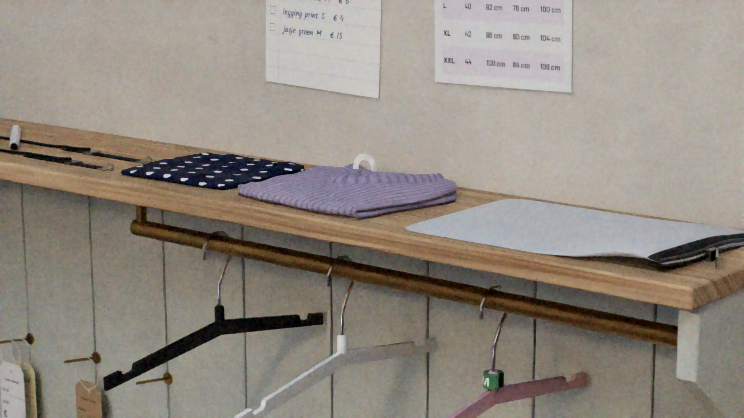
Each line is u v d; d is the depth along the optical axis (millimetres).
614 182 1351
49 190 1825
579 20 1348
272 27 1577
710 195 1294
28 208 1856
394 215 1335
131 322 1769
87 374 1835
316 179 1443
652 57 1308
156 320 1741
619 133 1340
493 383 1258
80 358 1799
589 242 1209
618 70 1331
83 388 1820
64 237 1821
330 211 1333
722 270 1146
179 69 1676
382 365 1535
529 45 1382
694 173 1300
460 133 1449
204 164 1546
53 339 1866
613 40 1329
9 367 1879
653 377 1342
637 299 1131
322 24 1533
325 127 1555
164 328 1735
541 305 1216
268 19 1578
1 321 1927
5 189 1879
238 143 1637
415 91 1475
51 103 1823
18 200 1866
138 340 1766
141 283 1747
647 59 1311
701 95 1285
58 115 1818
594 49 1343
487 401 1259
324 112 1553
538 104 1388
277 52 1578
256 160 1563
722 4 1260
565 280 1168
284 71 1576
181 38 1666
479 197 1408
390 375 1531
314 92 1557
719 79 1272
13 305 1906
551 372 1406
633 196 1341
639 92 1321
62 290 1840
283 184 1415
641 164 1331
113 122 1758
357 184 1402
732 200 1282
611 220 1309
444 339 1480
